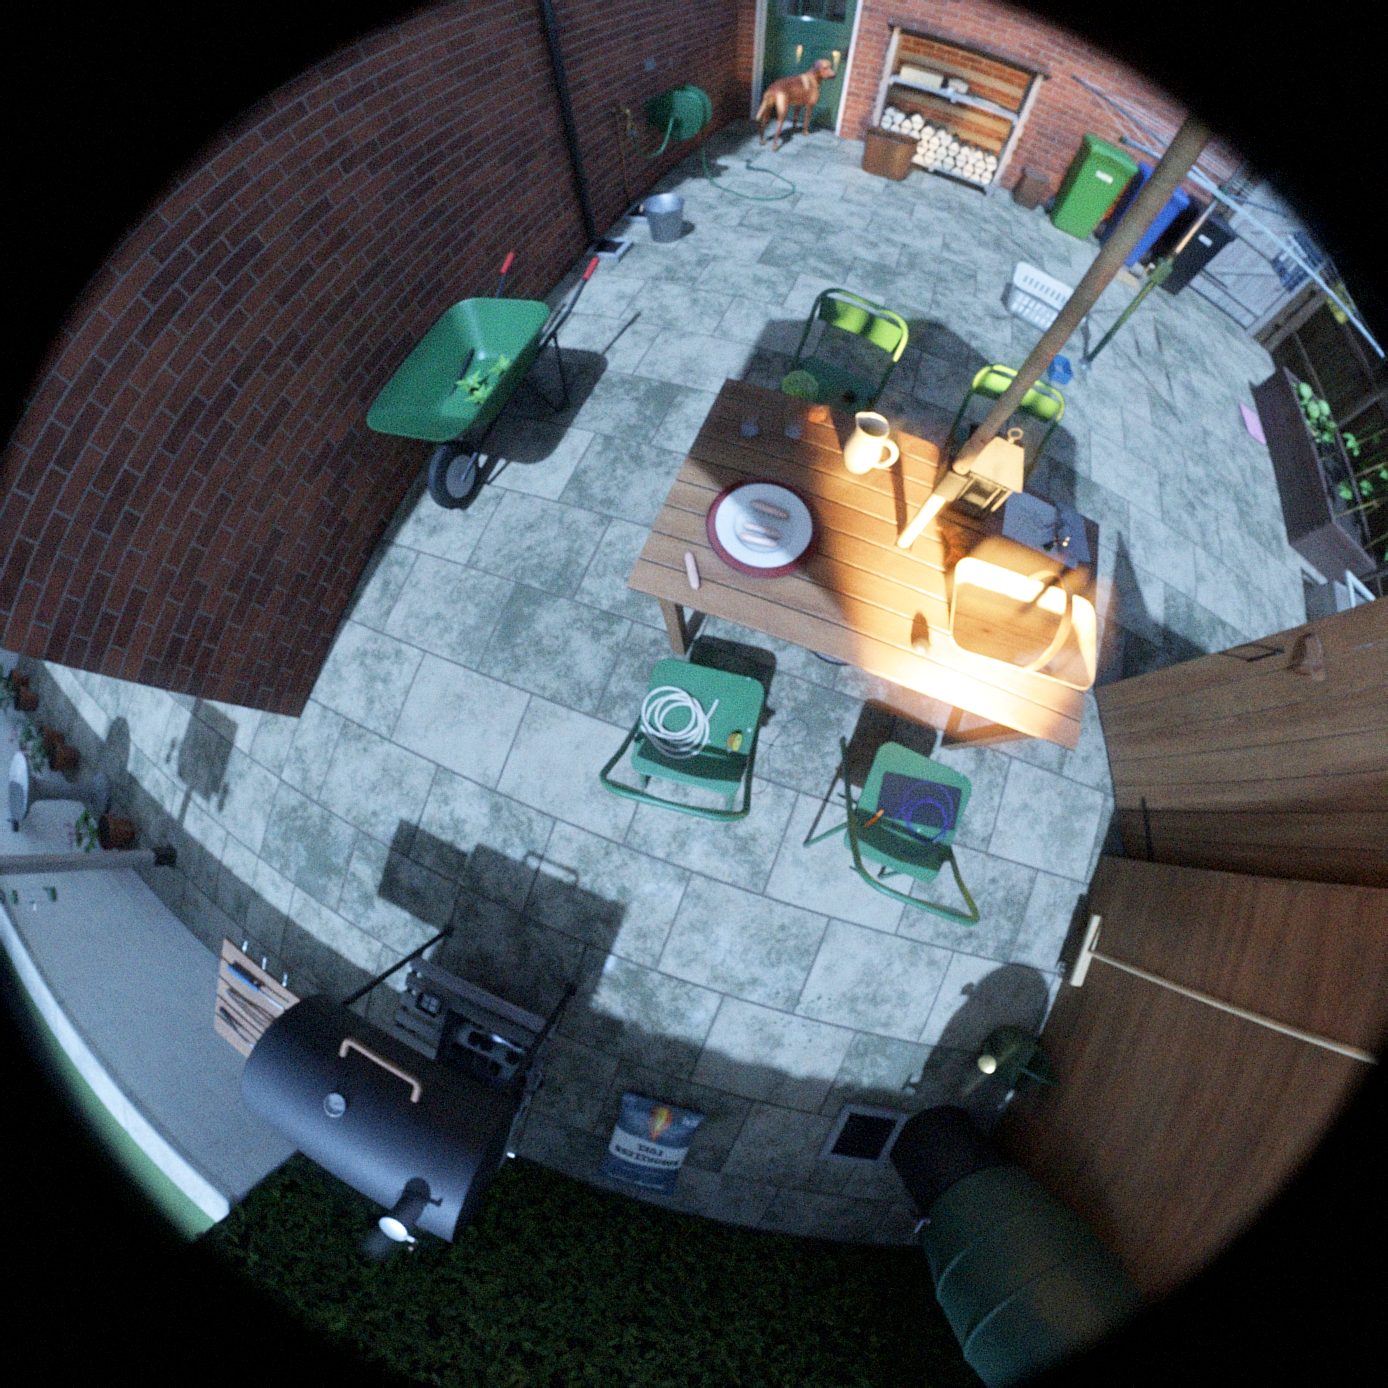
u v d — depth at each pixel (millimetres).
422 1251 897
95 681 1951
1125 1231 736
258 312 979
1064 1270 615
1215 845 1284
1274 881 928
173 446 924
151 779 1843
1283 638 969
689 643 1968
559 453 2173
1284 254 926
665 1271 1178
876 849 1409
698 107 2005
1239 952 957
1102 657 2003
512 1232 1155
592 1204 1431
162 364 757
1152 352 2485
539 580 2046
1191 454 2290
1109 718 1871
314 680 1963
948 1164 1277
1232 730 1210
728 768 1453
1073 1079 1365
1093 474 2207
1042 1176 1197
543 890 1808
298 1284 541
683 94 1917
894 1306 1083
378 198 1111
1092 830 1851
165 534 1014
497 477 2150
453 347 1802
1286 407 2117
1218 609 2071
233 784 1857
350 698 1945
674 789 1888
